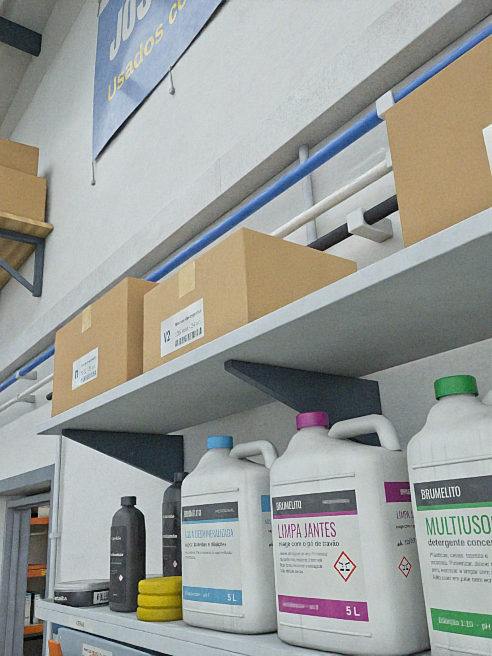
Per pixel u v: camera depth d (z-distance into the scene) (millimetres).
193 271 916
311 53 1263
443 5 908
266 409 1207
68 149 2595
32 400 2436
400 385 941
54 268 2503
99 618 984
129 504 1141
